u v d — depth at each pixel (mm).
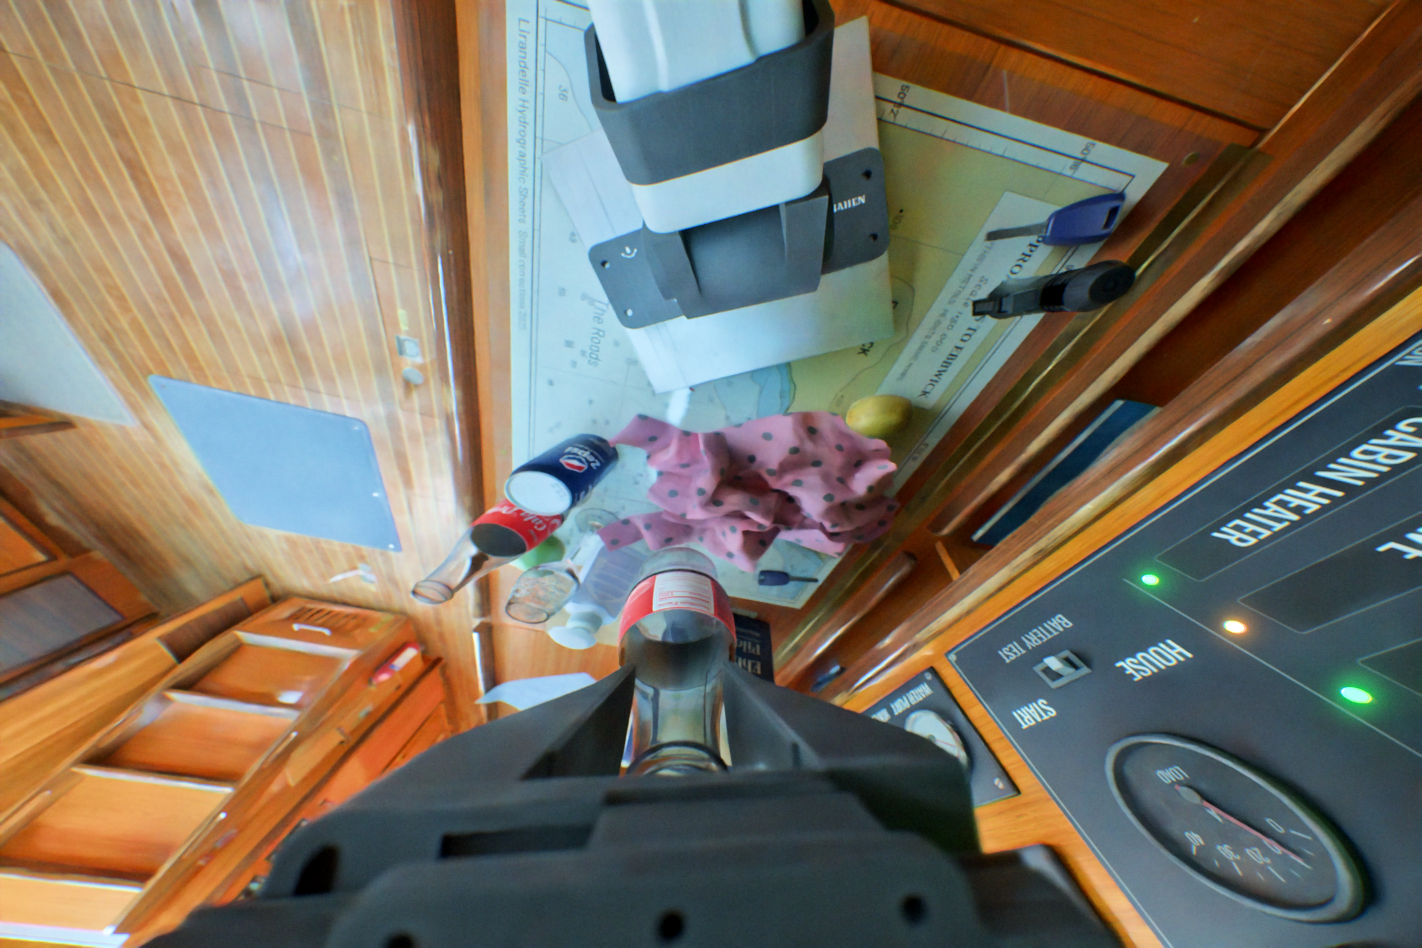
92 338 1163
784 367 322
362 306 1049
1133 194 239
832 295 272
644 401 351
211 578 1952
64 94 814
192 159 870
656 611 154
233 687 1693
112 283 1056
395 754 2179
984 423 341
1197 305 252
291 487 1500
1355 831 111
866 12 202
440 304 287
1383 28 194
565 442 337
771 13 85
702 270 156
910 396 331
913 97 220
